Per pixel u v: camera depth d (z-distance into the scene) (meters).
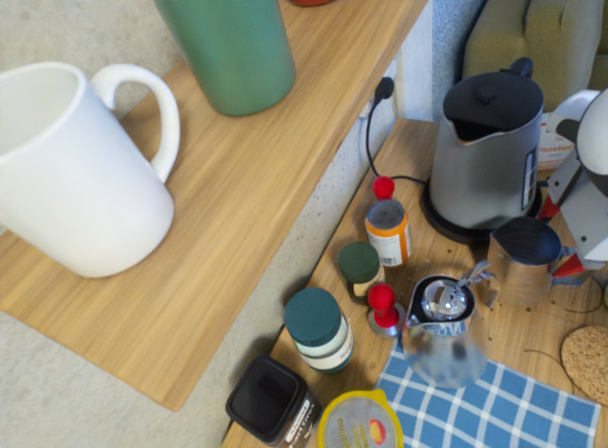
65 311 0.253
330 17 0.382
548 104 1.173
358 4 0.383
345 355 0.592
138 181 0.240
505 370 0.573
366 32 0.353
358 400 0.492
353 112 0.314
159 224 0.259
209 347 0.228
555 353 0.574
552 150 0.712
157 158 0.280
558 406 0.538
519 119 0.539
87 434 0.423
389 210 0.635
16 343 0.340
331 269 0.730
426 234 0.727
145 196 0.246
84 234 0.227
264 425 0.495
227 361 0.604
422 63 0.969
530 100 0.551
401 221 0.615
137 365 0.220
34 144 0.189
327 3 0.398
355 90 0.313
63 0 0.310
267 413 0.502
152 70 0.382
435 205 0.706
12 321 0.333
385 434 0.465
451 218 0.684
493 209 0.636
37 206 0.206
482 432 0.539
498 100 0.561
